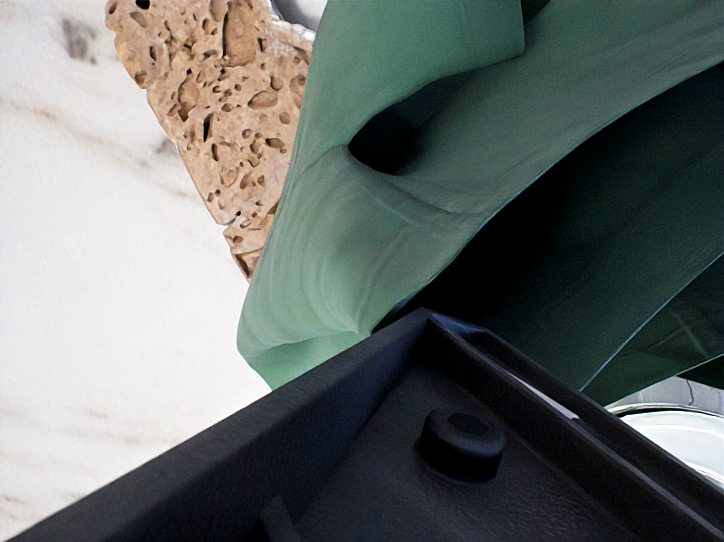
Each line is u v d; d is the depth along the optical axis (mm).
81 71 228
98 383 246
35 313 251
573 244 93
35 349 253
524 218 108
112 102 226
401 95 129
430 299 108
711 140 102
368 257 82
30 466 264
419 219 88
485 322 88
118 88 224
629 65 112
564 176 110
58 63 230
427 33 133
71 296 244
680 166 97
